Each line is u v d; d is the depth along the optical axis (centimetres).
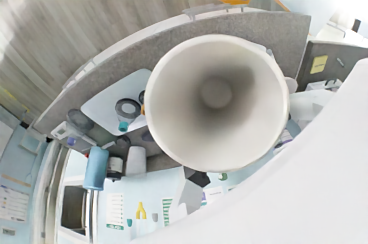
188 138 9.5
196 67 8.7
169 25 41.5
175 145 8.0
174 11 70.5
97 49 76.7
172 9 68.8
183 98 11.1
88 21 53.8
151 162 69.8
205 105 16.9
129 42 43.7
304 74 38.6
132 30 74.9
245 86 10.6
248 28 23.6
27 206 62.8
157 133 7.0
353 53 27.4
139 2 57.6
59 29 45.0
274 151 49.6
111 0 48.5
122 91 32.2
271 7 70.8
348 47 25.6
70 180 77.1
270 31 24.2
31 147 101.5
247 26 23.1
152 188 63.0
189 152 8.4
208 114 15.0
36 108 89.2
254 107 9.5
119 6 54.9
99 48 76.8
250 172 57.4
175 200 6.8
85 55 75.9
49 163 112.0
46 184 96.1
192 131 10.5
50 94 87.2
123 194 63.1
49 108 26.6
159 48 25.1
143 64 27.5
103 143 52.2
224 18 21.3
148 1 58.9
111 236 49.1
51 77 73.5
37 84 68.6
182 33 23.2
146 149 64.4
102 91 27.9
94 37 67.0
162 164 67.6
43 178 94.2
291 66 34.2
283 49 28.8
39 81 67.8
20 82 51.6
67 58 69.1
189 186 7.7
